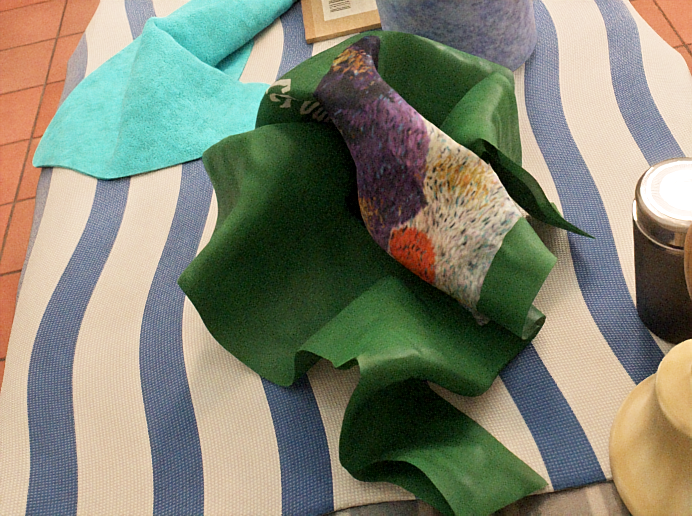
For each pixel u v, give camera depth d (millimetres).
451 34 596
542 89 620
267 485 427
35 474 447
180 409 466
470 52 605
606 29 658
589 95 607
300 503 417
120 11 777
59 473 446
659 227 416
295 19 731
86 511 430
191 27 675
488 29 600
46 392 483
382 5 613
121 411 470
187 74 644
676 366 377
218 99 649
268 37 716
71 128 654
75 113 667
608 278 491
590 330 466
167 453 447
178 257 548
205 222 568
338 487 420
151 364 490
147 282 536
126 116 625
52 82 2320
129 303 526
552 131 586
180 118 626
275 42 710
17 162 2087
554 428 428
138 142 616
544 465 414
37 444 460
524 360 457
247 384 472
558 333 467
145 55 645
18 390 486
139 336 506
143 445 453
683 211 417
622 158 559
